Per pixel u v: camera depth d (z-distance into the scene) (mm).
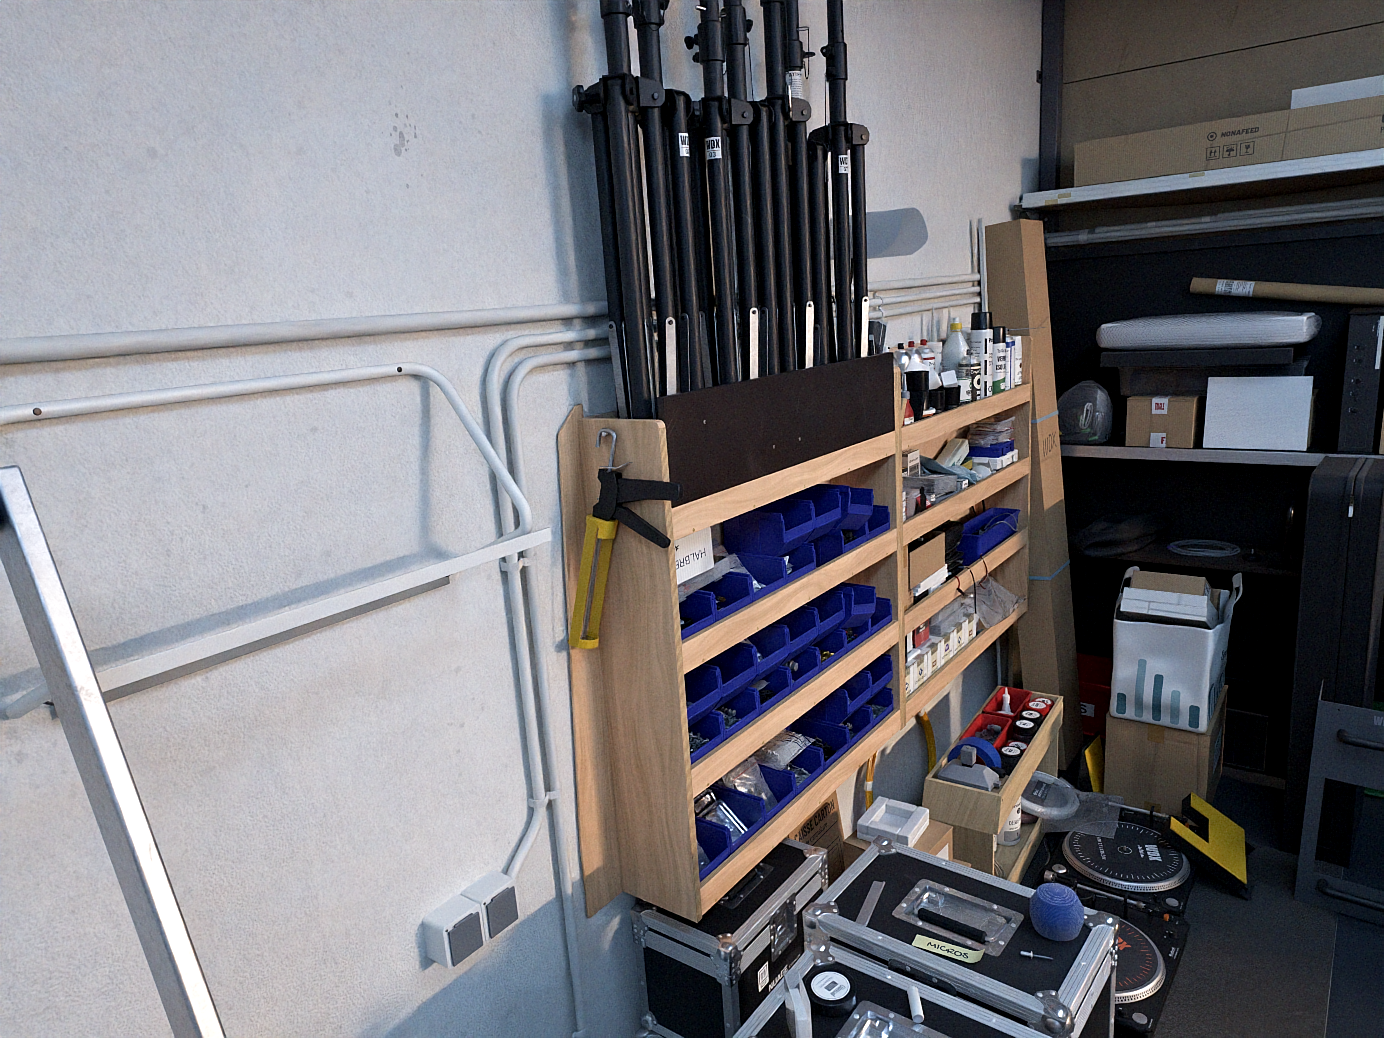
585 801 1732
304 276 1214
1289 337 2905
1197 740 2884
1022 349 3036
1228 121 2956
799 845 2033
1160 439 3192
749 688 1880
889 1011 1187
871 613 2235
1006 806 2506
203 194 1105
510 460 1526
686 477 1592
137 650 1089
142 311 1063
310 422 1238
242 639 980
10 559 760
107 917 1089
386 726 1376
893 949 1295
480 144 1423
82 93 998
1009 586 3245
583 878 1754
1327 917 2507
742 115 1718
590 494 1649
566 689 1680
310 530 1252
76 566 1031
